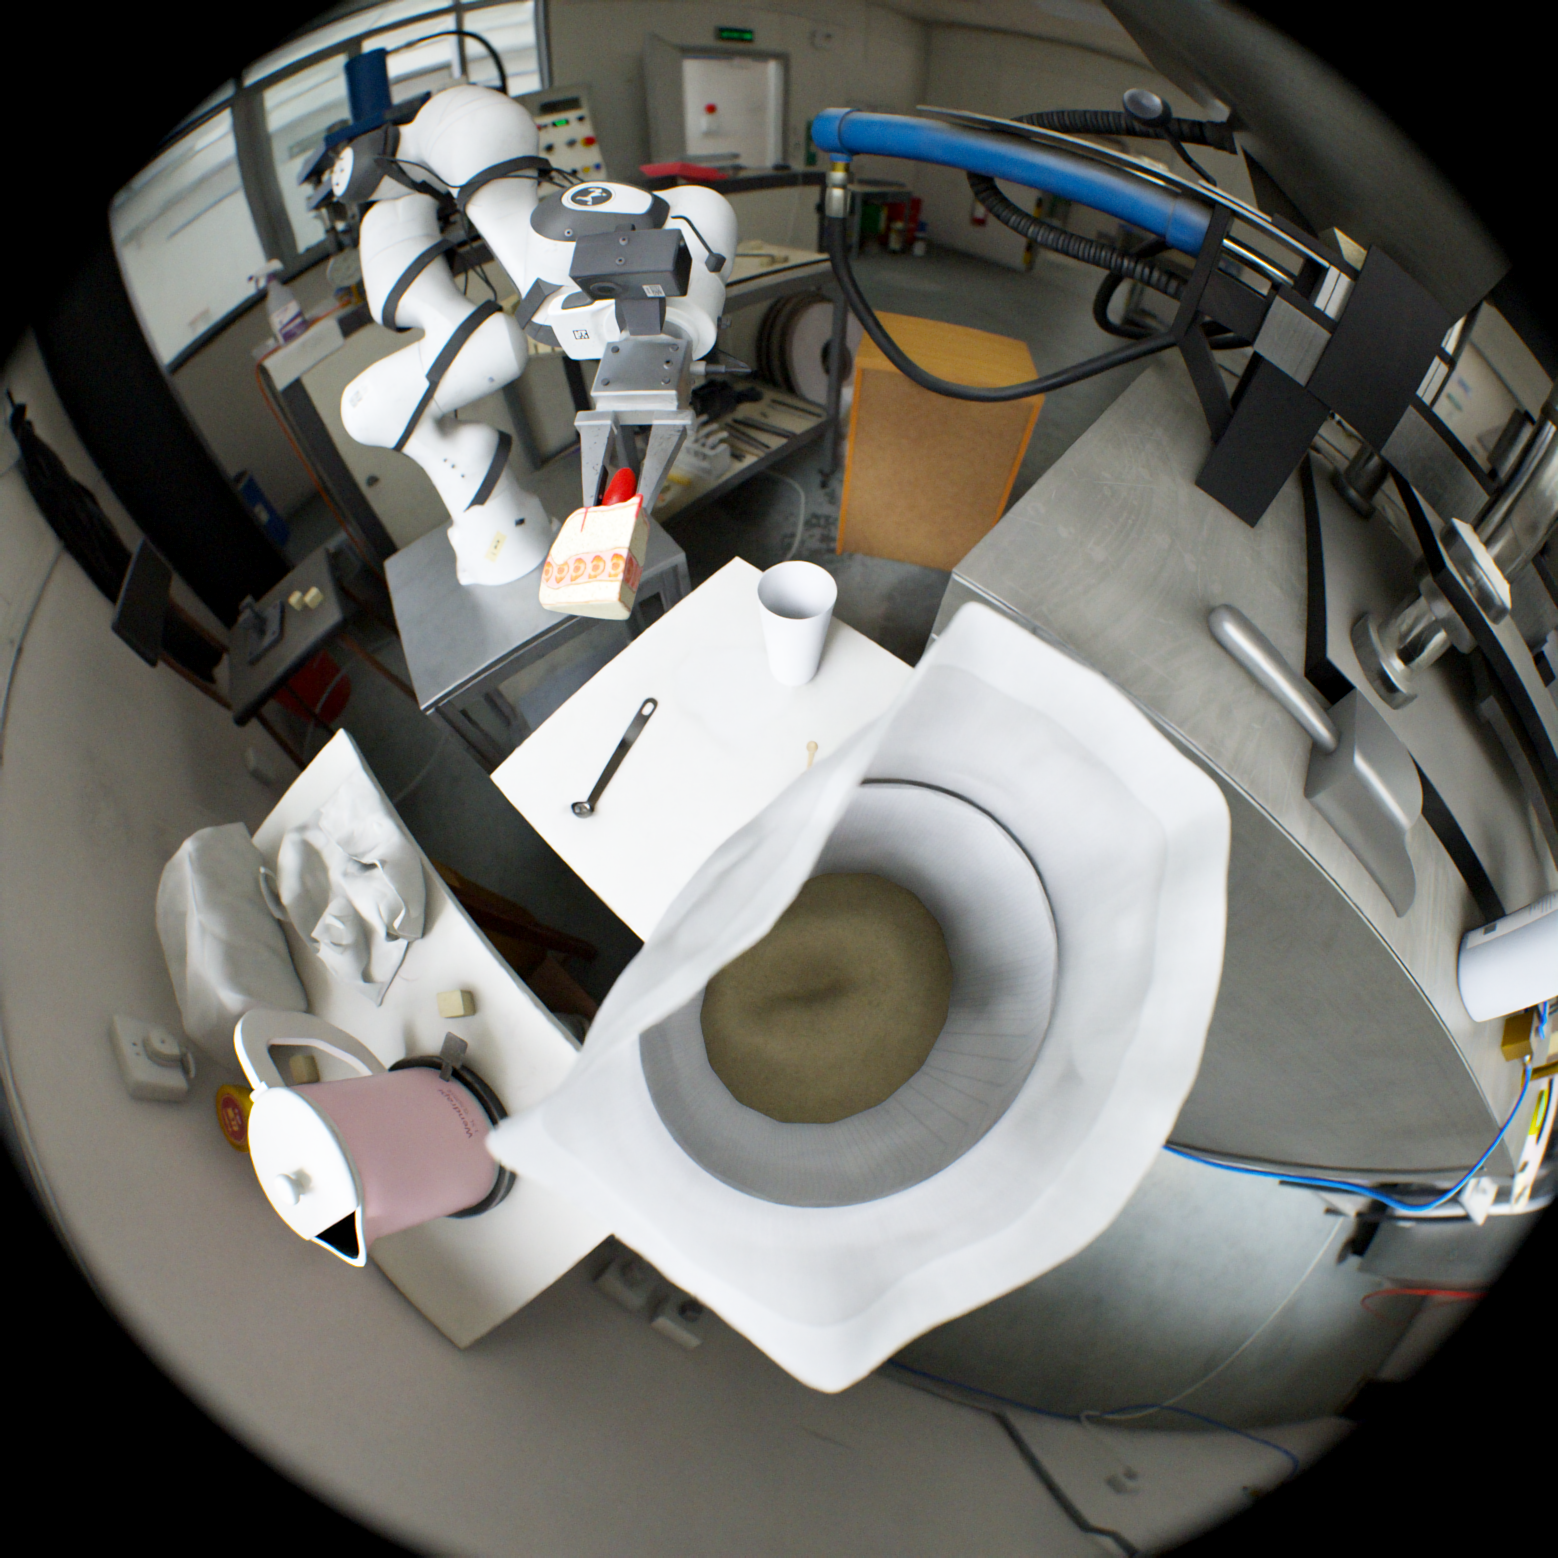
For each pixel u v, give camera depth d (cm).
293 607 78.2
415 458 52.8
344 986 45.1
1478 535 10.2
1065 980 24.9
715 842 61.9
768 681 71.2
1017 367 114.3
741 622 75.4
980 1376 69.4
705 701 69.8
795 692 70.5
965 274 354.8
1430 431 12.5
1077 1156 13.1
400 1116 29.2
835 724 68.6
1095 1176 11.5
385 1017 44.2
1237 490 29.3
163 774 56.3
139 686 57.4
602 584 29.9
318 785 55.4
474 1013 45.4
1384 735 18.8
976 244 388.9
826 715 69.2
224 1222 16.7
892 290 311.1
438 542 79.5
